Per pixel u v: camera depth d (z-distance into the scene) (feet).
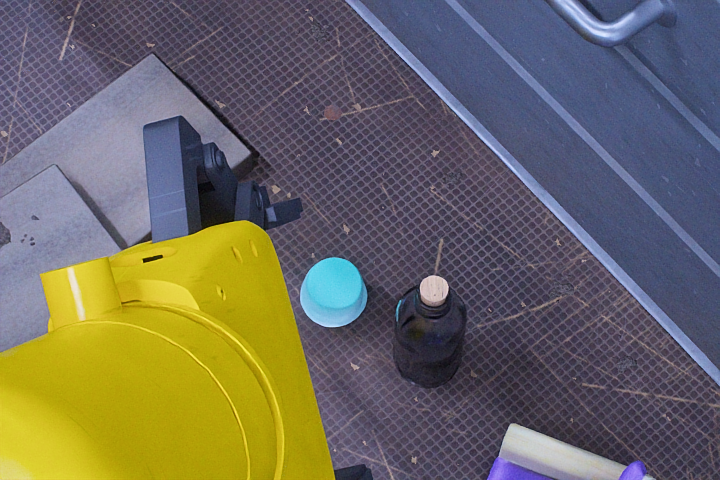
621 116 3.727
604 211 4.043
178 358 1.747
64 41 4.364
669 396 4.044
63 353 1.630
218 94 4.314
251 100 4.309
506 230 4.191
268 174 4.237
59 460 1.459
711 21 3.256
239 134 4.275
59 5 4.401
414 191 4.225
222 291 1.981
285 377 2.079
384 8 4.315
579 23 3.324
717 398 4.043
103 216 4.114
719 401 4.041
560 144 4.019
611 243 4.110
